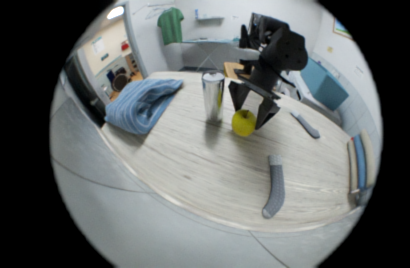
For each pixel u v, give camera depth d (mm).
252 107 378
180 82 430
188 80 486
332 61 443
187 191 233
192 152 289
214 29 1304
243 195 227
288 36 76
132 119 243
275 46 94
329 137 302
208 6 841
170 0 591
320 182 211
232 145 299
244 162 272
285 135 313
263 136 313
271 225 158
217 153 287
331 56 422
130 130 270
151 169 259
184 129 329
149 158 276
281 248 53
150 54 1239
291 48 86
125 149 288
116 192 68
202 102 392
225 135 316
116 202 52
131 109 233
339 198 142
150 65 1378
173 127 334
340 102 367
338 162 231
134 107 242
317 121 351
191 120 347
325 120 358
